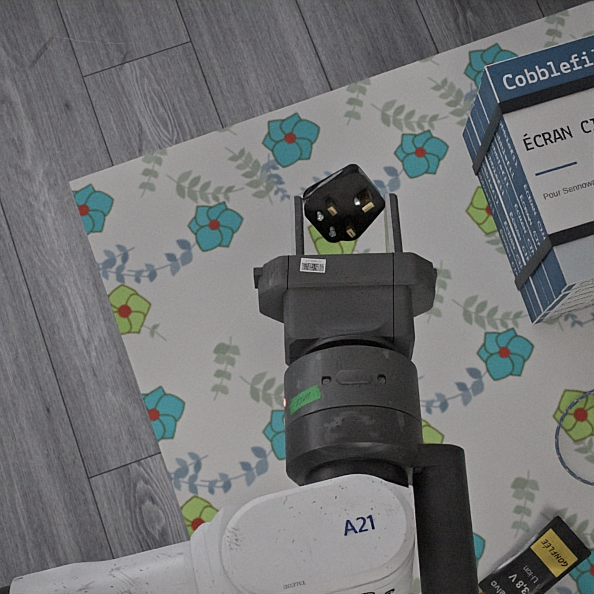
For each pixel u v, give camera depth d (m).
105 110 1.897
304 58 1.916
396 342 0.745
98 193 1.013
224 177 1.015
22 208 1.859
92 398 1.787
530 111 0.872
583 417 0.964
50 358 1.802
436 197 1.010
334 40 1.923
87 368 1.798
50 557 1.731
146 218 1.007
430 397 0.969
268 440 0.962
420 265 0.767
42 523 1.743
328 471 0.689
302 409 0.707
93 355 1.802
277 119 1.028
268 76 1.909
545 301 0.920
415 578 0.935
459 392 0.970
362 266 0.761
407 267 0.760
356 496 0.650
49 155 1.880
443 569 0.667
